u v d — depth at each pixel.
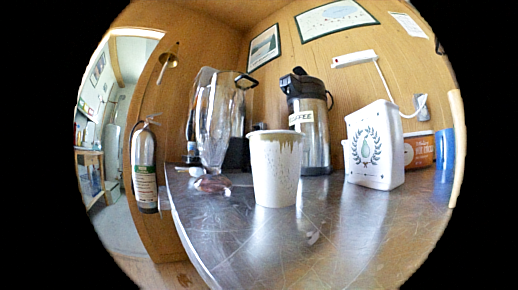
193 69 0.826
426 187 0.059
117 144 1.139
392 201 0.083
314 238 0.067
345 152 0.335
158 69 0.581
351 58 0.424
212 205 0.127
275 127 0.755
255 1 0.743
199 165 0.623
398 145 0.126
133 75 1.257
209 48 0.926
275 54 0.810
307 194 0.179
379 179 0.138
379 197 0.108
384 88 0.352
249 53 1.054
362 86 0.427
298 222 0.095
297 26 0.672
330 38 0.522
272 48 0.841
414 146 0.168
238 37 1.212
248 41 1.144
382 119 0.137
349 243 0.051
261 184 0.140
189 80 0.807
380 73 0.341
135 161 0.383
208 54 0.925
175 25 0.577
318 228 0.080
